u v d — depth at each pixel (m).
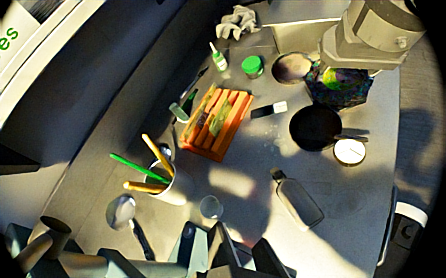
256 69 0.472
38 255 0.098
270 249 0.188
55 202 0.435
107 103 0.540
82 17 0.222
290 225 0.304
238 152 0.409
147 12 0.585
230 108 0.438
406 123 1.023
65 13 0.206
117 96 0.524
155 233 0.395
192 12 0.685
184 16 0.659
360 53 0.241
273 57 0.505
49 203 0.424
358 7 0.186
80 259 0.175
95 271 0.183
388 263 0.643
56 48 0.207
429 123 0.956
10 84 0.177
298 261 0.274
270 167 0.365
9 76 0.175
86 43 0.467
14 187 0.386
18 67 0.180
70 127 0.472
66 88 0.450
